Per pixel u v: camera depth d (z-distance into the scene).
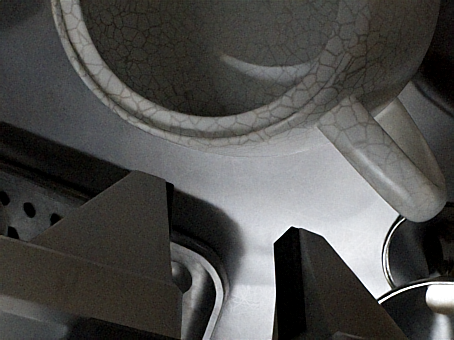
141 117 0.184
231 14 0.226
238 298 0.304
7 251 0.084
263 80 0.234
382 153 0.171
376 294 0.280
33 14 0.253
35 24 0.256
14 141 0.293
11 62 0.270
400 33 0.159
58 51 0.261
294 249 0.129
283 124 0.168
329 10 0.213
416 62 0.181
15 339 0.089
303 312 0.122
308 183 0.262
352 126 0.169
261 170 0.265
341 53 0.154
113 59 0.221
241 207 0.277
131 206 0.109
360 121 0.168
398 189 0.176
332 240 0.272
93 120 0.275
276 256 0.135
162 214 0.112
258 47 0.230
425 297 0.236
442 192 0.179
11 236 0.325
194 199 0.282
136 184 0.114
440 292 0.233
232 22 0.228
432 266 0.235
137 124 0.182
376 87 0.172
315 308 0.120
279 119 0.170
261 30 0.226
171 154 0.273
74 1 0.169
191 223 0.289
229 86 0.238
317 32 0.219
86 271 0.090
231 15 0.226
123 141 0.276
